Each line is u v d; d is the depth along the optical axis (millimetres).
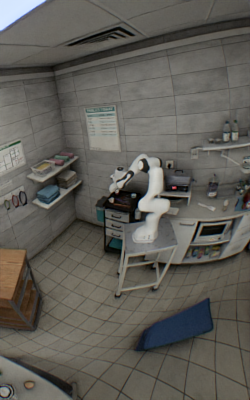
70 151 2556
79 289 1251
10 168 1899
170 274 906
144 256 1407
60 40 1247
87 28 1048
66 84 2436
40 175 1938
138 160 1288
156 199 1018
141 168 1161
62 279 1464
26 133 2119
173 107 1469
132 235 1112
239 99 913
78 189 2533
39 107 2305
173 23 1065
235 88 942
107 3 703
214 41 1049
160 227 1057
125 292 985
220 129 1096
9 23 764
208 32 1078
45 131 2331
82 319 782
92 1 687
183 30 1268
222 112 1075
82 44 1351
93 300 1030
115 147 2007
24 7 635
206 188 1169
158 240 931
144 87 1676
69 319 825
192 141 1335
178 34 1315
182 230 1021
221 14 766
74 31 1077
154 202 1004
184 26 1154
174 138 1483
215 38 1018
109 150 2070
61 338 525
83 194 2472
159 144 1612
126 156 1920
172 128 1494
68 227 2445
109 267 1458
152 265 1204
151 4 723
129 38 1375
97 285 1238
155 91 1593
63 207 2428
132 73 1752
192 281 530
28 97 2201
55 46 1399
